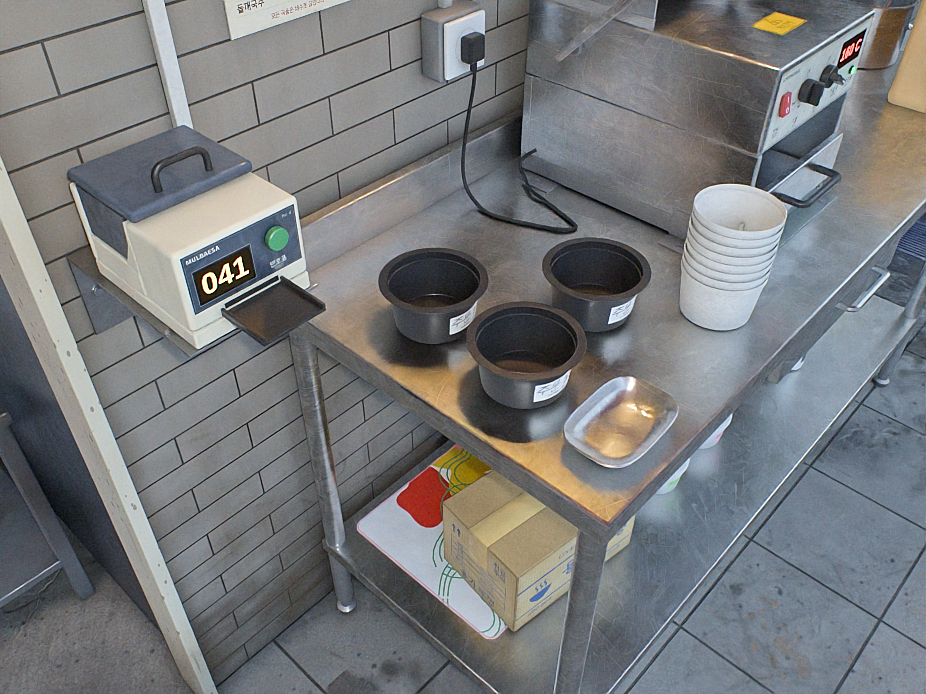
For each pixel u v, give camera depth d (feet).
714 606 5.851
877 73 5.875
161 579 4.336
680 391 3.474
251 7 3.342
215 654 5.242
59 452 4.923
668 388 3.488
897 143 5.098
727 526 5.402
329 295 3.967
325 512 5.057
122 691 5.394
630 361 3.614
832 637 5.672
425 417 3.493
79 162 3.117
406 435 5.743
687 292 3.735
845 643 5.639
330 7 3.639
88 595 5.891
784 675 5.470
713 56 3.693
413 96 4.274
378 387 3.653
